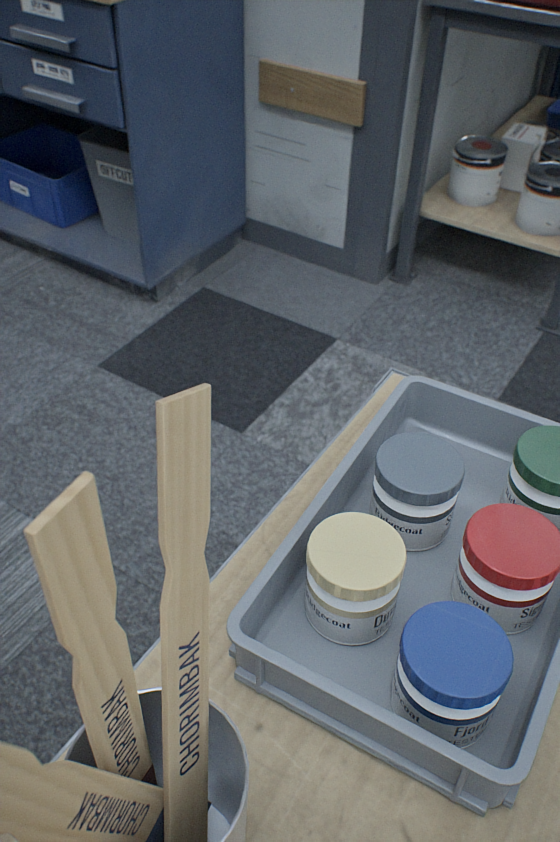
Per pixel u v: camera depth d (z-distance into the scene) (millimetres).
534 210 2263
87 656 284
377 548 497
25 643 1533
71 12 1884
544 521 516
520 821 442
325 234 2525
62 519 238
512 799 437
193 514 318
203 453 314
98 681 299
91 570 265
